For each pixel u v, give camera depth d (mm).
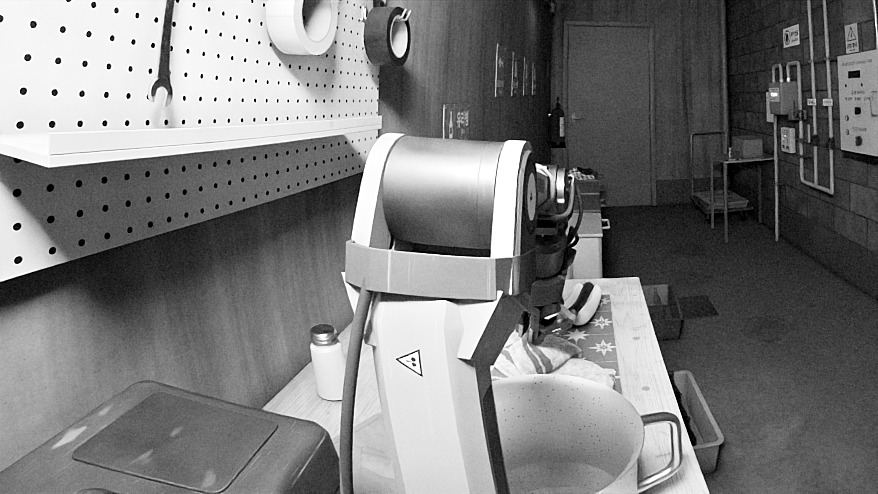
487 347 143
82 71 149
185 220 238
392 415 106
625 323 704
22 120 95
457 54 1384
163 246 211
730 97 5032
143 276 176
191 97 278
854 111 2231
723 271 2754
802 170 3040
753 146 3678
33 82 107
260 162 383
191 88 279
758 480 883
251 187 357
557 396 326
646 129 4806
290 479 114
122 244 157
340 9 618
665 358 1666
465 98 1467
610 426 305
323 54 563
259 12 405
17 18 97
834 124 2799
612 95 4798
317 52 473
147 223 190
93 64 160
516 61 2533
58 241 103
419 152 188
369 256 131
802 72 3306
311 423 167
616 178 4610
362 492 199
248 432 129
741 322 2013
